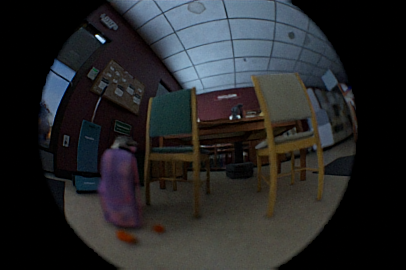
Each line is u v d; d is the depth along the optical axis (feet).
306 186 1.190
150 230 0.839
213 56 6.952
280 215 0.813
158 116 2.287
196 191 1.632
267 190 2.167
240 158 5.561
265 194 1.943
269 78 1.508
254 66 7.387
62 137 0.903
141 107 5.231
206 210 1.730
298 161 4.626
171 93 2.310
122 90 3.768
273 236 0.433
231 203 1.946
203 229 1.026
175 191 3.109
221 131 3.166
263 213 1.117
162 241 0.647
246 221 1.051
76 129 1.554
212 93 12.104
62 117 0.899
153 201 2.022
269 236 0.473
